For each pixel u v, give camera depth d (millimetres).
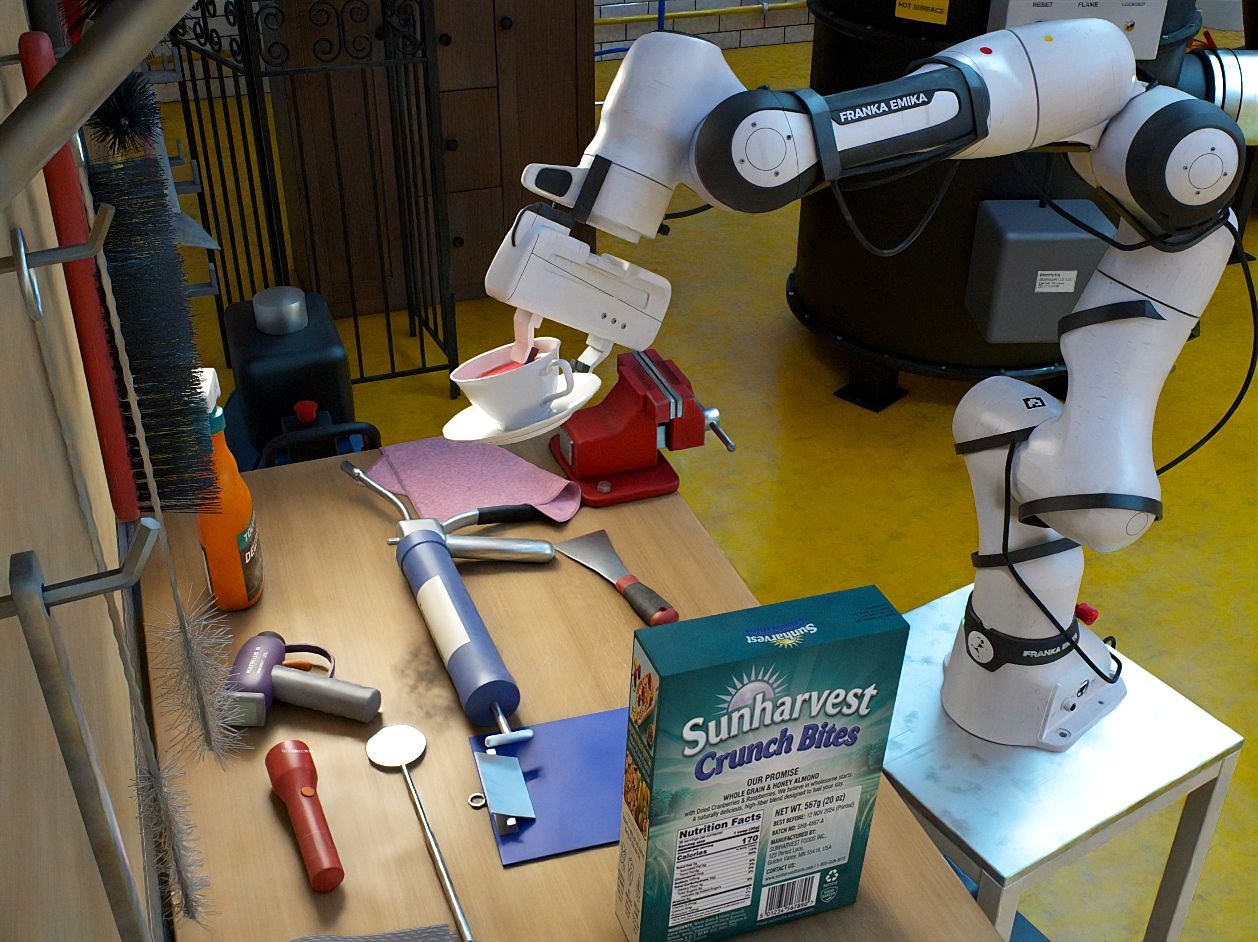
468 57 3887
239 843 1222
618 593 1538
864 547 3174
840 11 3368
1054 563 1440
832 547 3173
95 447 1158
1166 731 1556
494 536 1632
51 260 483
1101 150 1267
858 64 3356
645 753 1007
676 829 1036
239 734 1341
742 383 3850
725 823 1053
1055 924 2260
